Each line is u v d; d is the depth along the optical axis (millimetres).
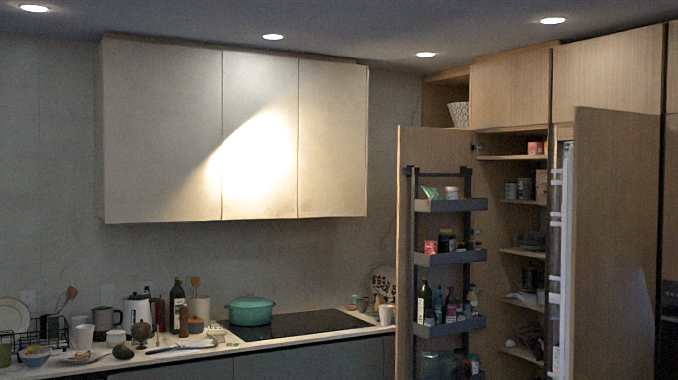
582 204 2397
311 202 3669
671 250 2673
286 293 4008
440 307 3431
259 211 3519
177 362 3110
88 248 3440
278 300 3983
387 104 4318
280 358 3316
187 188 3323
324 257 4128
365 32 3113
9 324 3130
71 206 3393
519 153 3958
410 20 2860
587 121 2399
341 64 3732
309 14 2766
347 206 3784
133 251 3553
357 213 3819
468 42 3333
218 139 3393
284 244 3990
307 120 3639
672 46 2662
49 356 2873
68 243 3392
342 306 4199
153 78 3221
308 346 3407
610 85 2930
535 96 3335
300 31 3103
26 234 3295
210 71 3360
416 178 3437
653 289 2729
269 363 3288
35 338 3296
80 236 3419
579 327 2411
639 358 2678
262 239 3918
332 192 3733
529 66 3371
